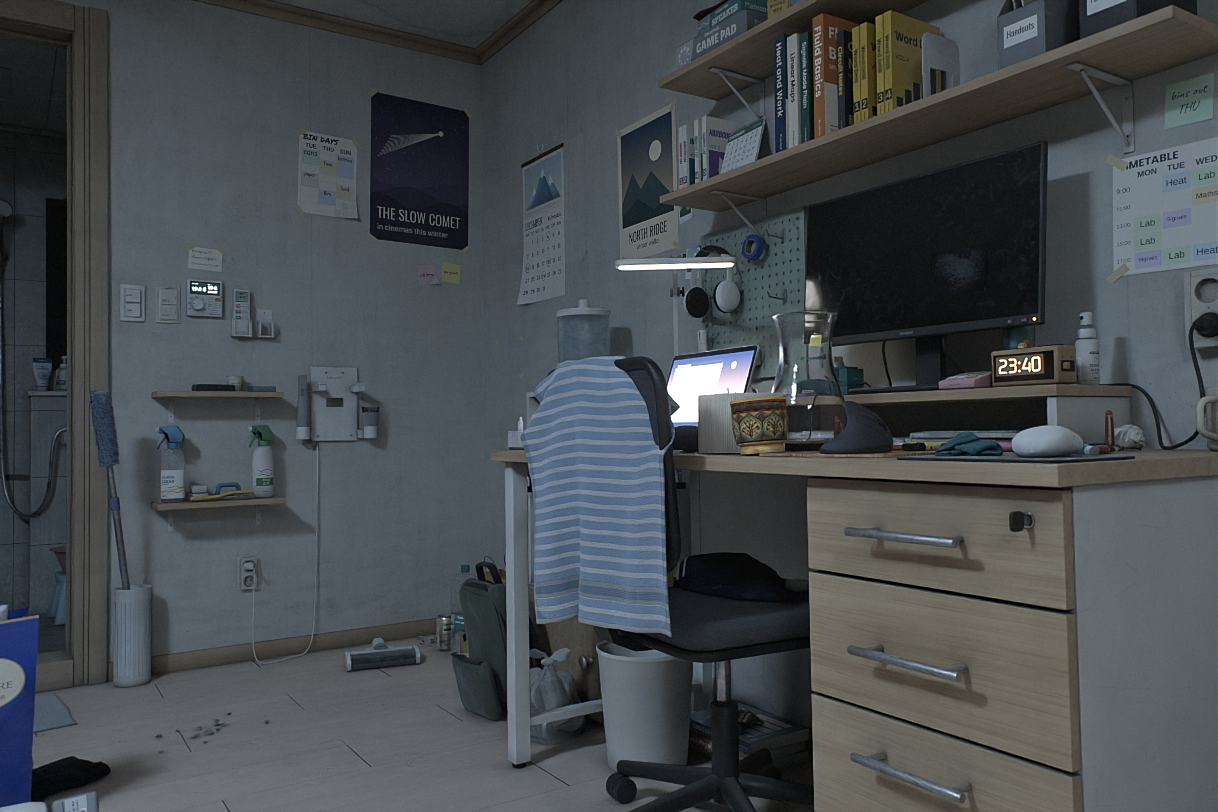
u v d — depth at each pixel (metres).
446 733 2.383
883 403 1.781
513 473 2.138
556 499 1.674
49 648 3.470
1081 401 1.486
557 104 3.225
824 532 1.323
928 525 1.174
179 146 3.124
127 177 3.036
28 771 1.828
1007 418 1.771
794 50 1.984
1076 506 1.037
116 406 2.995
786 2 2.064
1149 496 1.122
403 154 3.554
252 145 3.253
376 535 3.446
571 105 3.145
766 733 2.108
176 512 3.080
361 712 2.575
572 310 2.684
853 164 2.046
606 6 2.963
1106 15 1.414
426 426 3.568
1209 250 1.477
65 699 2.761
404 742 2.320
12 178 4.254
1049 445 1.075
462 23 3.465
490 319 3.666
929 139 1.877
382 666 3.048
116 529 2.846
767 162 2.034
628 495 1.542
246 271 3.227
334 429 3.358
